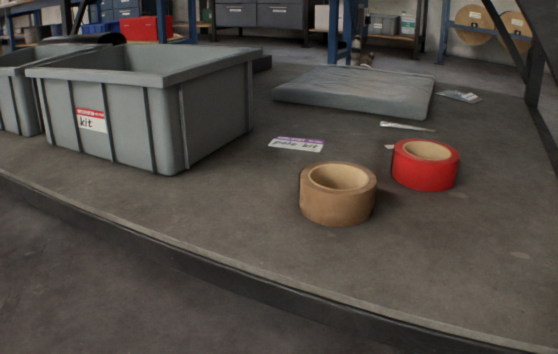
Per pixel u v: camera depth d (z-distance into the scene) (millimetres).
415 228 507
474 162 699
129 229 529
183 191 601
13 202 1195
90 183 624
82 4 1921
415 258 450
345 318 406
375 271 431
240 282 460
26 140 817
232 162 696
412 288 403
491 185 615
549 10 220
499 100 1135
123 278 888
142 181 631
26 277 865
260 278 444
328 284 414
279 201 574
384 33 3797
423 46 4145
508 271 417
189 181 631
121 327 750
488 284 400
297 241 486
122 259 952
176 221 525
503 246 462
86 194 590
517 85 2918
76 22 1994
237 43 4515
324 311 416
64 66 788
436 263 440
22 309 766
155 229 507
